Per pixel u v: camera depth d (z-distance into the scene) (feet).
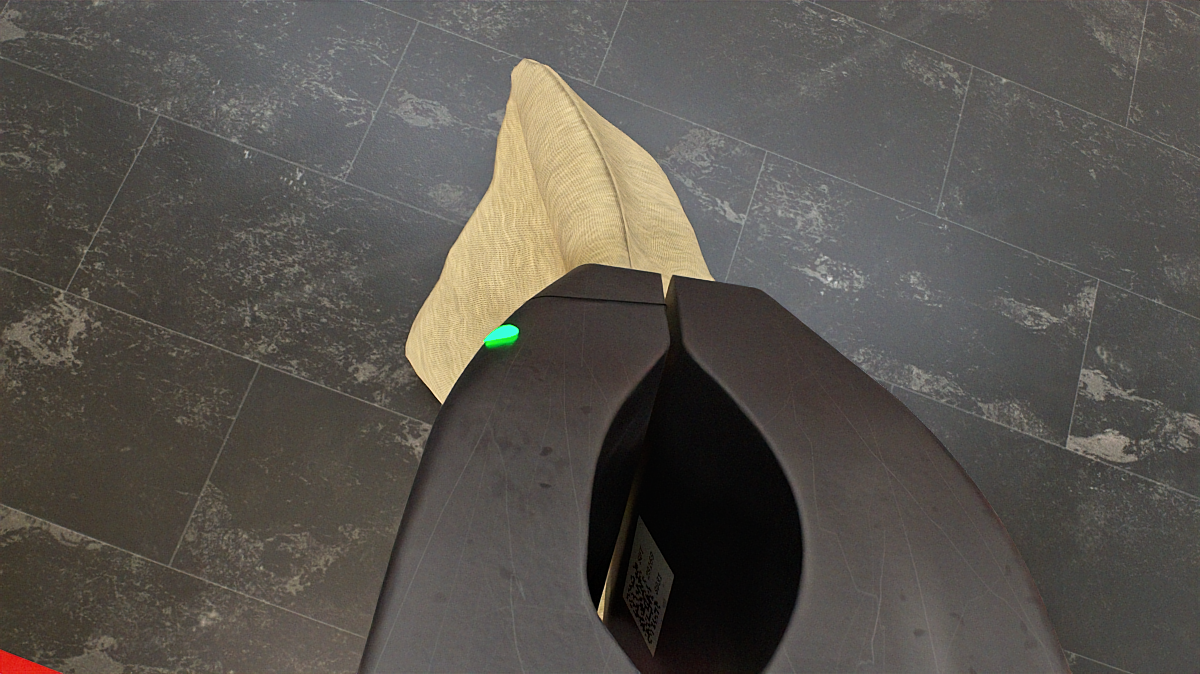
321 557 0.709
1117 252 0.866
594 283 0.397
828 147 0.852
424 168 0.797
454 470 0.262
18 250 0.735
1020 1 0.922
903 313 0.821
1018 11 0.919
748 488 0.317
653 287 0.404
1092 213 0.872
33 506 0.691
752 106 0.852
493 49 0.833
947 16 0.905
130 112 0.775
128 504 0.700
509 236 0.784
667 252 0.675
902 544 0.266
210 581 0.695
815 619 0.238
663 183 0.714
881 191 0.848
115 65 0.784
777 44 0.872
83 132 0.766
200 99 0.786
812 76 0.868
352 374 0.746
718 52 0.862
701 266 0.694
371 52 0.817
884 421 0.323
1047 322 0.838
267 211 0.770
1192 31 0.943
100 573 0.686
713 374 0.335
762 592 0.298
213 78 0.792
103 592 0.683
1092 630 0.773
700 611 0.369
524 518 0.251
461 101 0.816
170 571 0.693
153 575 0.690
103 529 0.694
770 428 0.306
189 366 0.731
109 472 0.704
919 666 0.231
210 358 0.735
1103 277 0.857
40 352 0.719
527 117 0.643
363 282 0.766
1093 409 0.823
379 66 0.814
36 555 0.683
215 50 0.798
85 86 0.776
